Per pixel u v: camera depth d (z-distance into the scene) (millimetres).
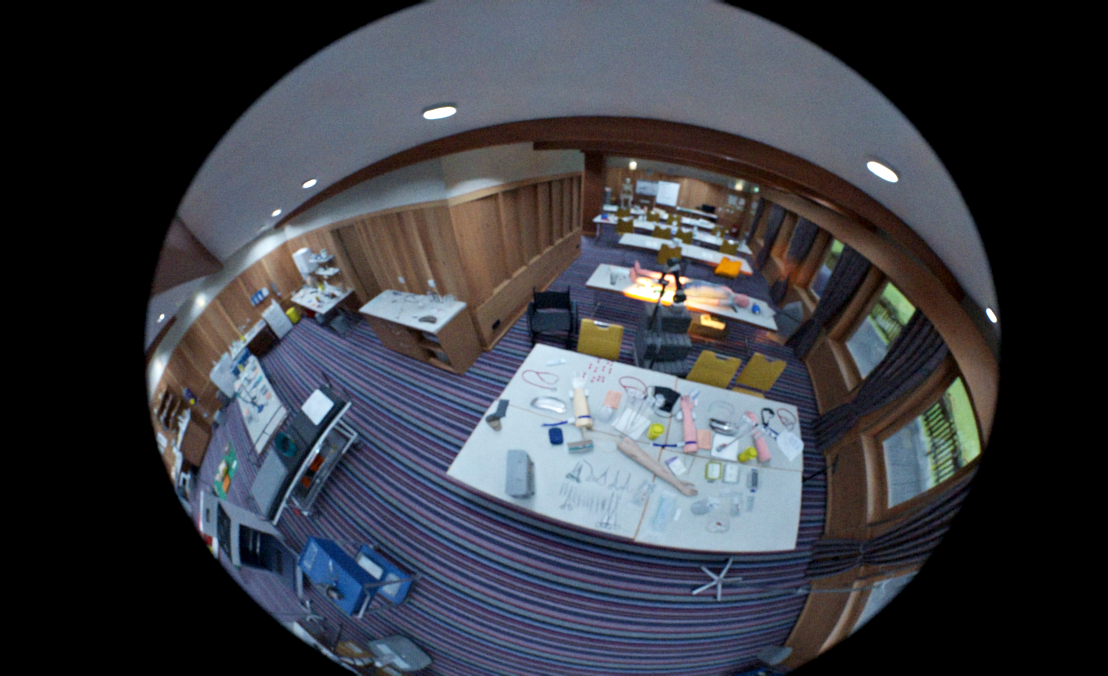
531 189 2952
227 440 1459
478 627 930
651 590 1295
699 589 1181
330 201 1997
